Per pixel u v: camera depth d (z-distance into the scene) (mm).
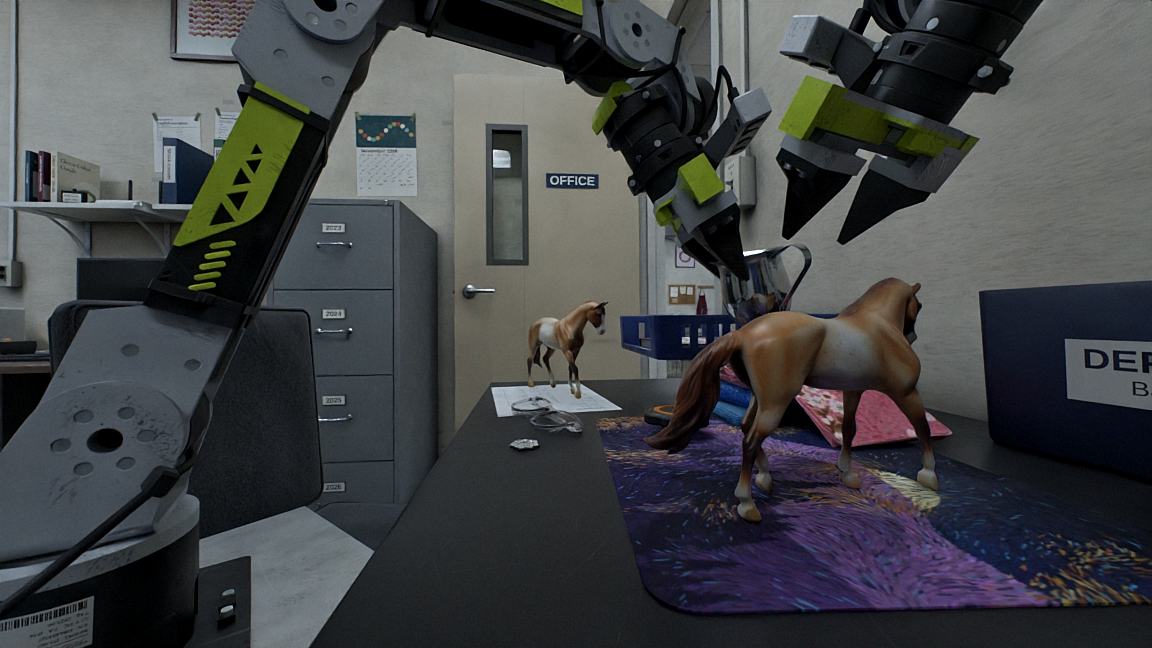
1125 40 387
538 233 2065
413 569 211
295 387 882
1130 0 383
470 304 2030
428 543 236
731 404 550
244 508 741
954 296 546
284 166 239
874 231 673
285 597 289
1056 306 359
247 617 249
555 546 231
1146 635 164
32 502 187
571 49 384
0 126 2017
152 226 2074
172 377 216
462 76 2041
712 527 248
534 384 805
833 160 268
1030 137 461
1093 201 409
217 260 223
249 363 782
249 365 782
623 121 391
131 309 208
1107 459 331
